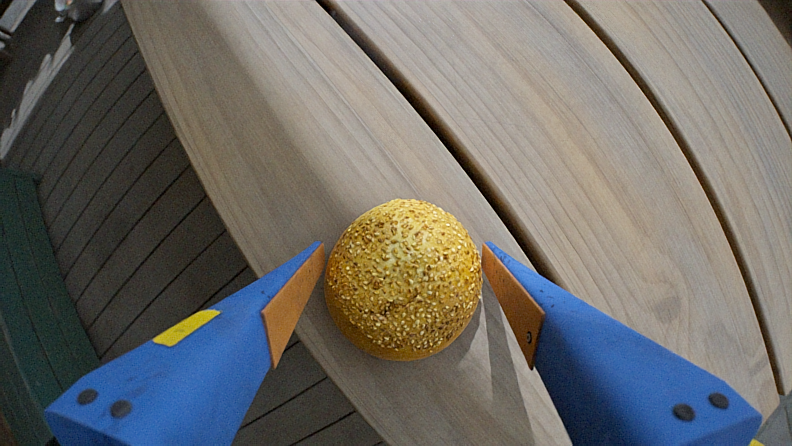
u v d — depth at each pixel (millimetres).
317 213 179
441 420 171
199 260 1092
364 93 178
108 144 1149
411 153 176
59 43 1226
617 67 167
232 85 185
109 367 52
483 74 174
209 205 1093
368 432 1032
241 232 182
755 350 153
